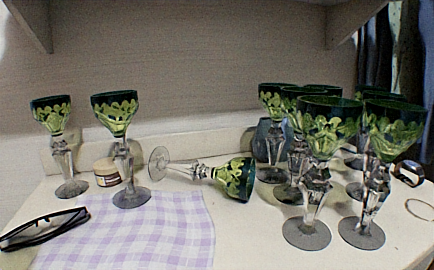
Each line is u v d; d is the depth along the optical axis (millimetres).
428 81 416
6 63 377
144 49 466
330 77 633
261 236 299
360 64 616
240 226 323
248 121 595
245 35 522
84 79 446
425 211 301
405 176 409
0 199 451
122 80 472
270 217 339
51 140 459
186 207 371
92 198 386
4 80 385
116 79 468
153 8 444
